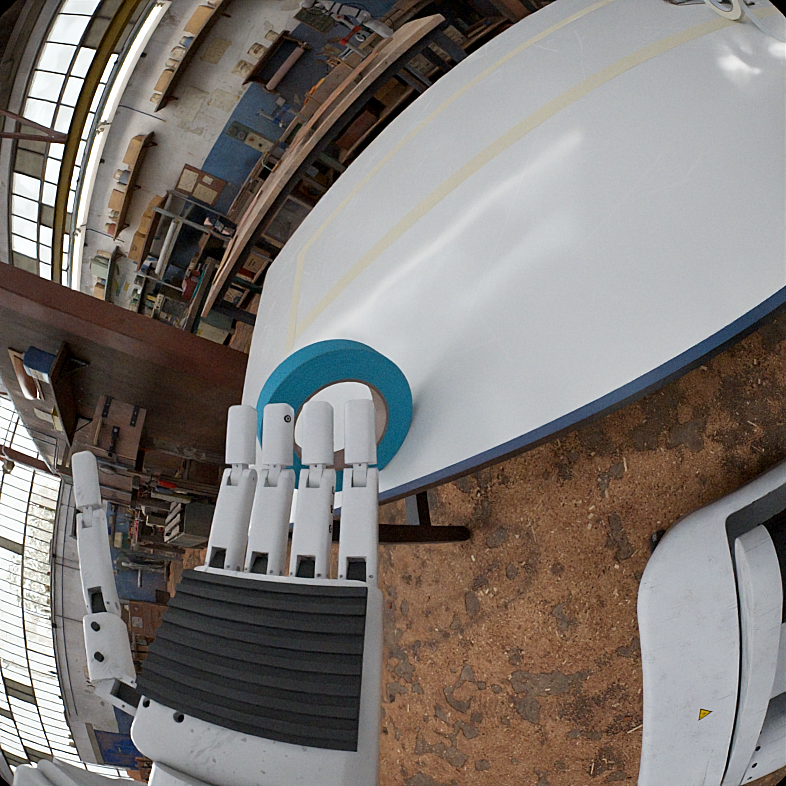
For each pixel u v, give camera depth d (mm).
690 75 121
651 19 136
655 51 147
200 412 2064
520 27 361
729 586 232
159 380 1703
